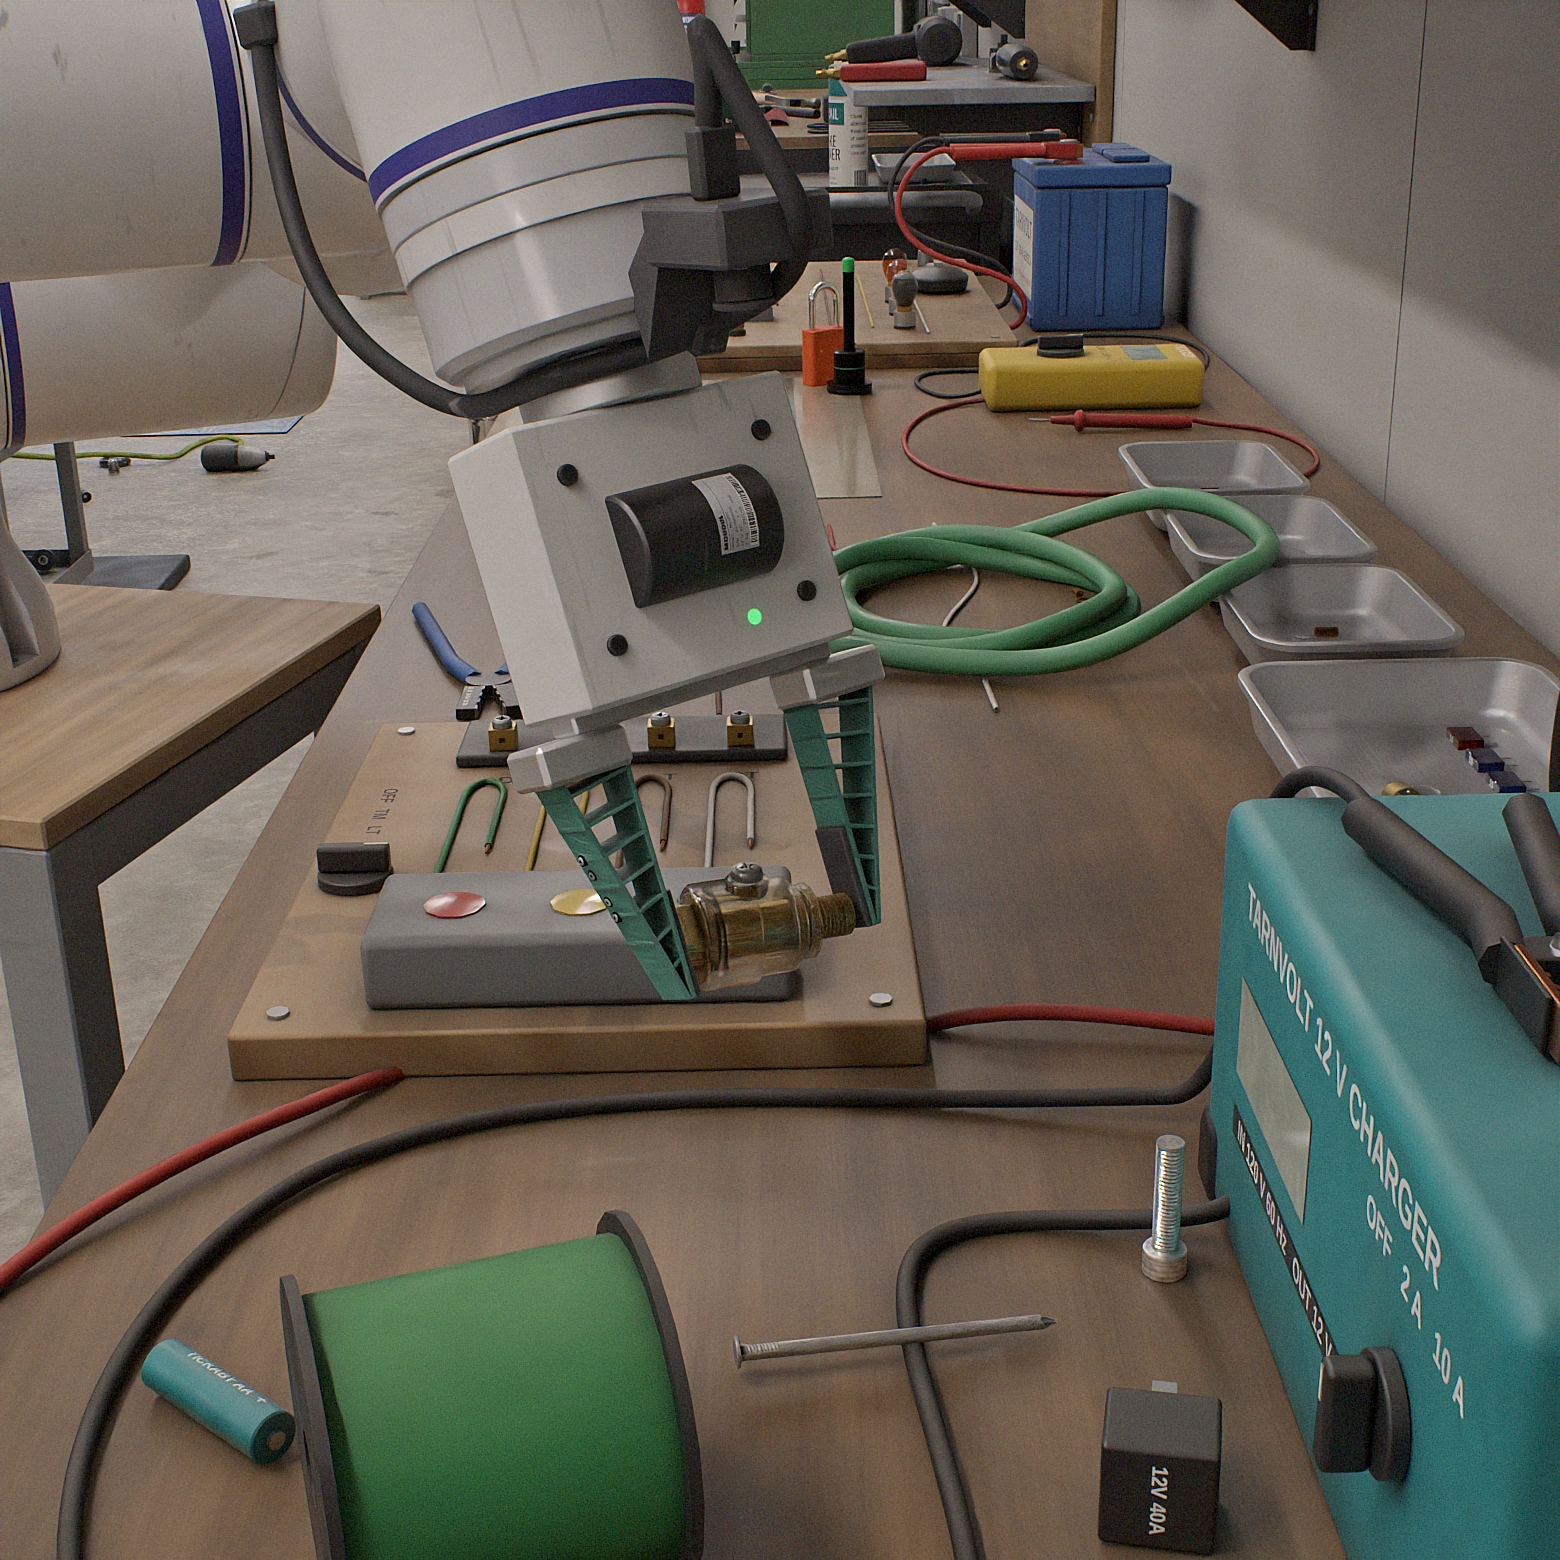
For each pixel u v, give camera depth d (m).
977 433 1.701
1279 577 1.175
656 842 0.883
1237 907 0.604
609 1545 0.471
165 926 3.009
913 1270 0.615
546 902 0.761
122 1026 2.728
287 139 0.662
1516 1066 0.466
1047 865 0.898
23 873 0.991
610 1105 0.710
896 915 0.812
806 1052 0.735
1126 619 1.190
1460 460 1.332
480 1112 0.703
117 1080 1.055
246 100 0.657
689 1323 0.603
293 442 6.028
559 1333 0.471
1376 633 1.150
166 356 1.137
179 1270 0.621
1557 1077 0.461
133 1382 0.582
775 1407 0.567
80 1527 0.522
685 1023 0.733
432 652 1.191
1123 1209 0.637
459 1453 0.455
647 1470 0.467
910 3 6.189
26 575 1.182
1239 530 1.235
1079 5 2.763
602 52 0.574
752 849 0.874
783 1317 0.604
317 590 4.604
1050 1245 0.635
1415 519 1.428
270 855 0.924
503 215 0.574
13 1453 0.555
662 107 0.585
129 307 1.116
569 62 0.570
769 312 2.084
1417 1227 0.437
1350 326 1.578
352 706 1.107
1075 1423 0.558
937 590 1.287
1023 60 2.704
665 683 0.603
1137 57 2.451
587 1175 0.677
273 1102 0.724
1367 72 1.519
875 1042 0.734
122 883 3.153
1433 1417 0.430
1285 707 1.019
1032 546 1.294
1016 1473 0.541
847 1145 0.691
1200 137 2.106
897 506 1.483
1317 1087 0.518
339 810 0.924
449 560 1.372
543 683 0.606
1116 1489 0.509
